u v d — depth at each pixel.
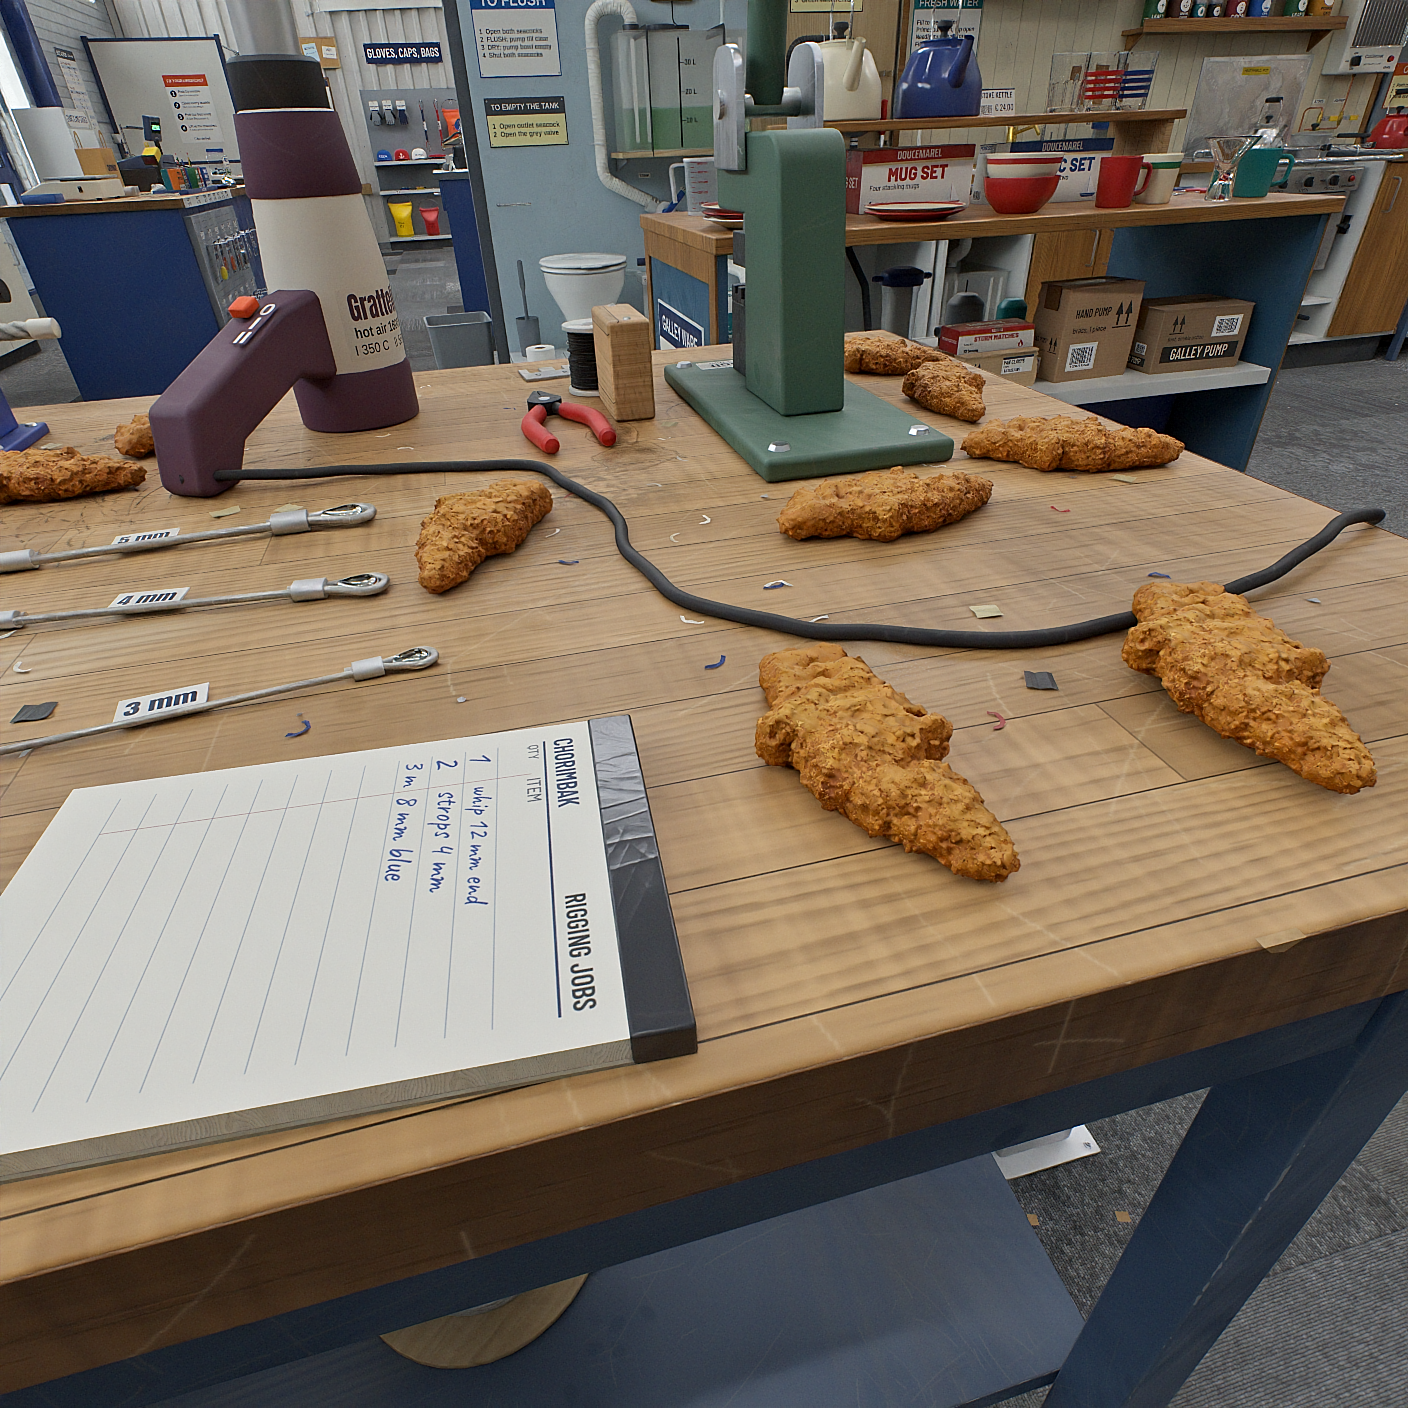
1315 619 0.334
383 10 9.939
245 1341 0.267
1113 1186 0.996
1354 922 0.209
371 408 0.602
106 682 0.326
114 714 0.306
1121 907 0.215
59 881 0.222
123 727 0.295
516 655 0.332
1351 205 3.846
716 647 0.332
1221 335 1.969
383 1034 0.180
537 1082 0.180
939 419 0.583
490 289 3.592
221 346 0.510
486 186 3.360
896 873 0.227
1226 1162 0.454
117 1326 0.167
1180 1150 0.489
